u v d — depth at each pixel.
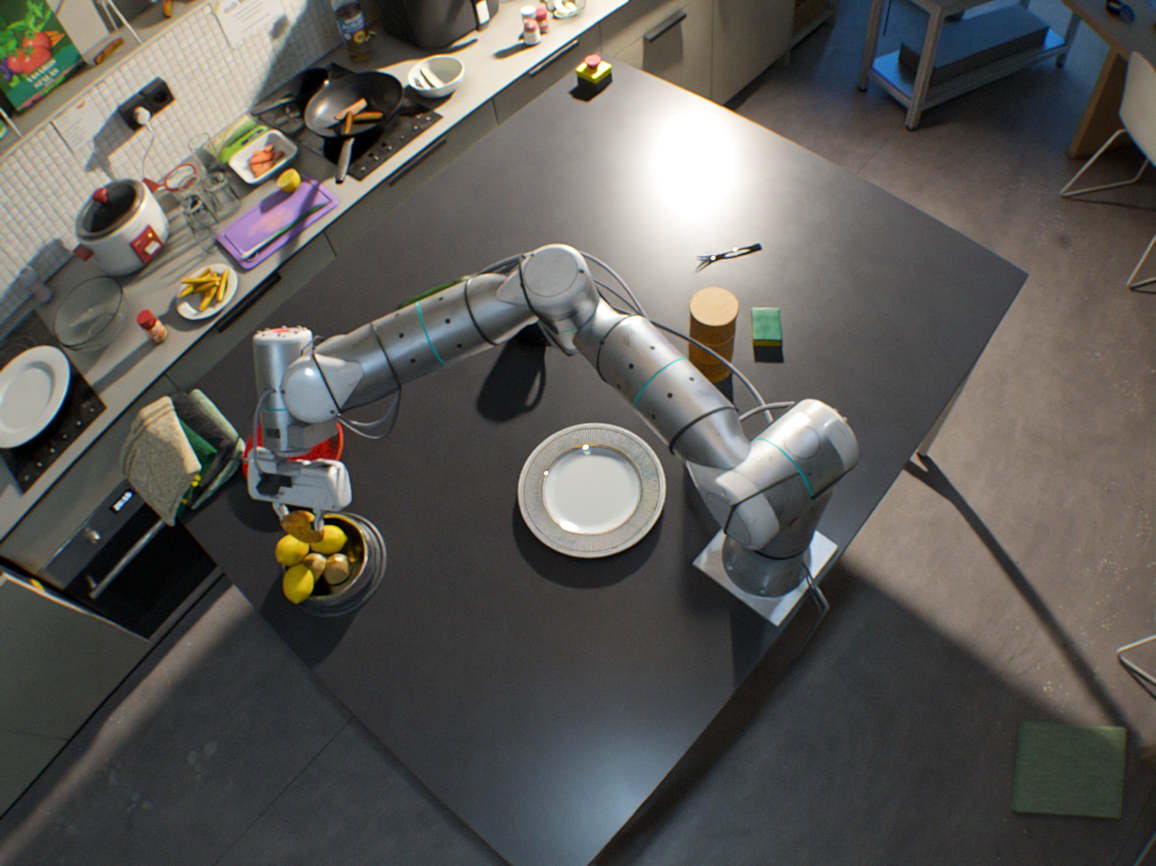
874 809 1.974
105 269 1.852
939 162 3.075
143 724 2.216
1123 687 2.037
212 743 2.183
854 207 1.817
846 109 3.257
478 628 1.411
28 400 1.655
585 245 1.814
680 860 1.960
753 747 2.090
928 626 2.203
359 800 2.089
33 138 1.667
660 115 2.013
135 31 1.661
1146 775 1.900
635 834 2.003
